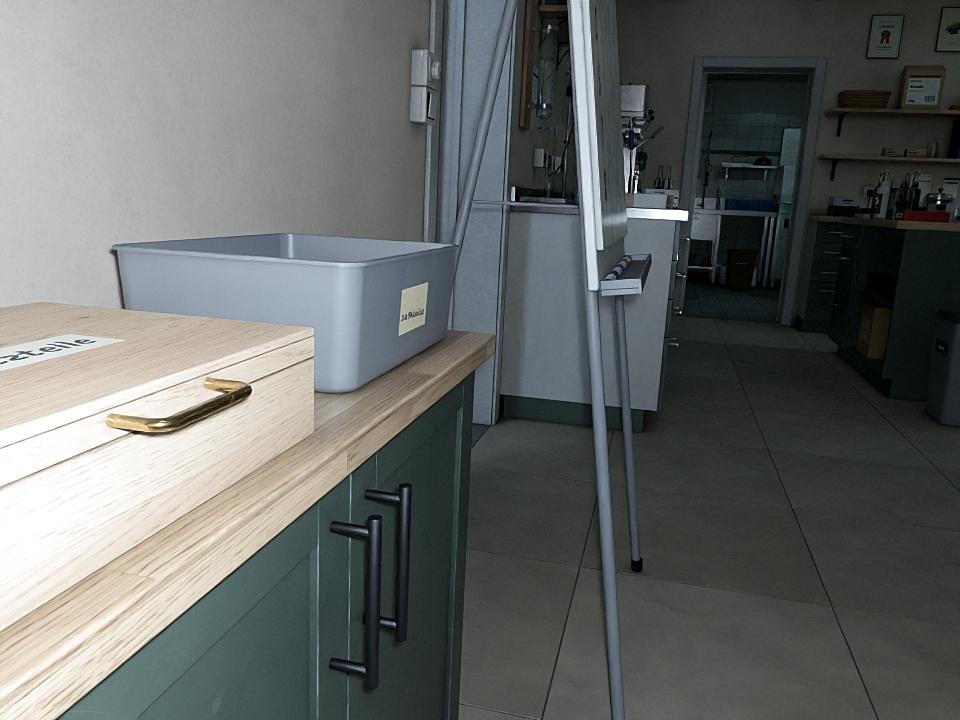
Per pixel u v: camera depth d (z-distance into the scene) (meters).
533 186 3.477
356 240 1.024
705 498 2.394
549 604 1.719
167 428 0.360
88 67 0.807
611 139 1.373
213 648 0.476
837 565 1.980
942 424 3.399
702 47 5.969
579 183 1.134
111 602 0.339
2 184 0.718
